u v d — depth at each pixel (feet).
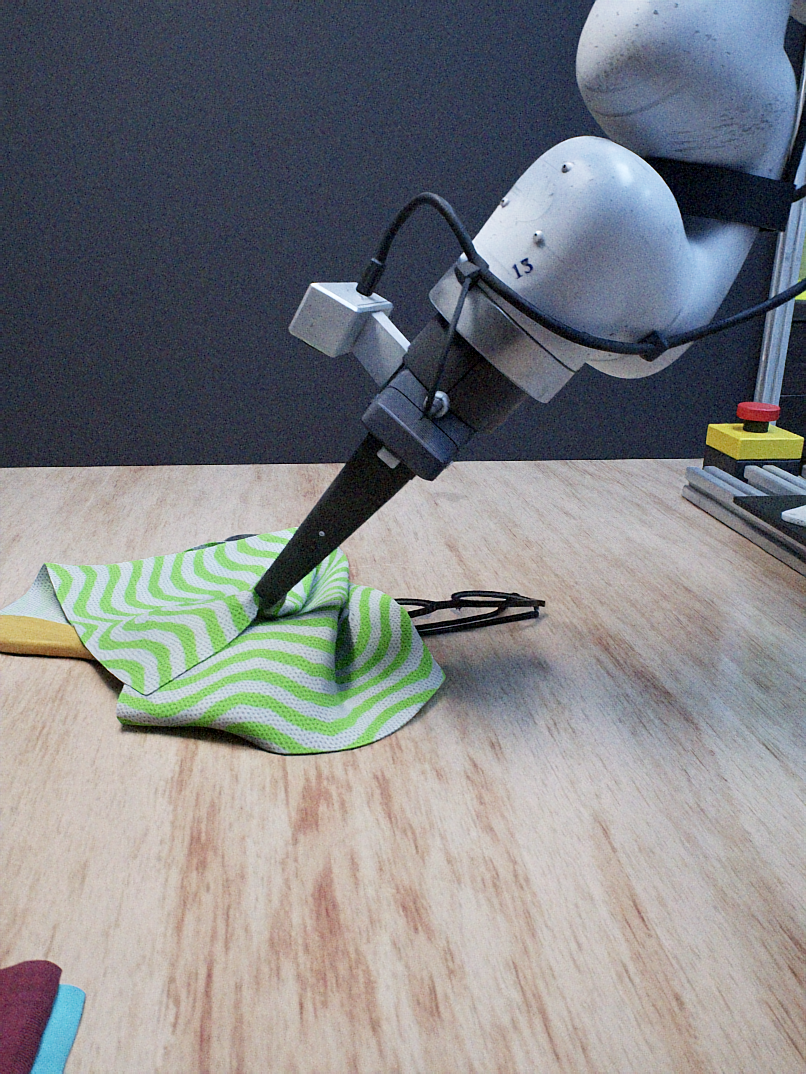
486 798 1.342
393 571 2.204
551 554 2.346
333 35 2.749
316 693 1.493
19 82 2.666
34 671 1.679
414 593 2.077
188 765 1.404
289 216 2.893
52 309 2.876
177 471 3.018
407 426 1.334
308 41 2.744
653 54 1.270
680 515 2.694
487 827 1.278
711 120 1.339
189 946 1.056
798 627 1.951
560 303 1.301
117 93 2.712
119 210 2.814
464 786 1.370
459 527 2.536
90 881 1.155
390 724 1.520
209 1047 0.928
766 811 1.329
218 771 1.391
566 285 1.289
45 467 3.024
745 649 1.842
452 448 1.359
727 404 3.319
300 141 2.828
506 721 1.552
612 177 1.255
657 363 1.473
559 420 3.243
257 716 1.442
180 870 1.178
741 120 1.354
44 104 2.693
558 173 1.293
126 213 2.820
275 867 1.188
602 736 1.514
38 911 1.103
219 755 1.432
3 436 2.976
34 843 1.221
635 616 1.985
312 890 1.149
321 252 2.942
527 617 1.950
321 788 1.356
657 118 1.333
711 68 1.283
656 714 1.587
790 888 1.175
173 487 2.839
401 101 2.835
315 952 1.052
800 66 2.980
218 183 2.831
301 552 1.553
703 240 1.441
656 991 1.011
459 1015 0.973
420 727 1.526
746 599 2.092
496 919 1.109
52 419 2.982
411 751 1.457
